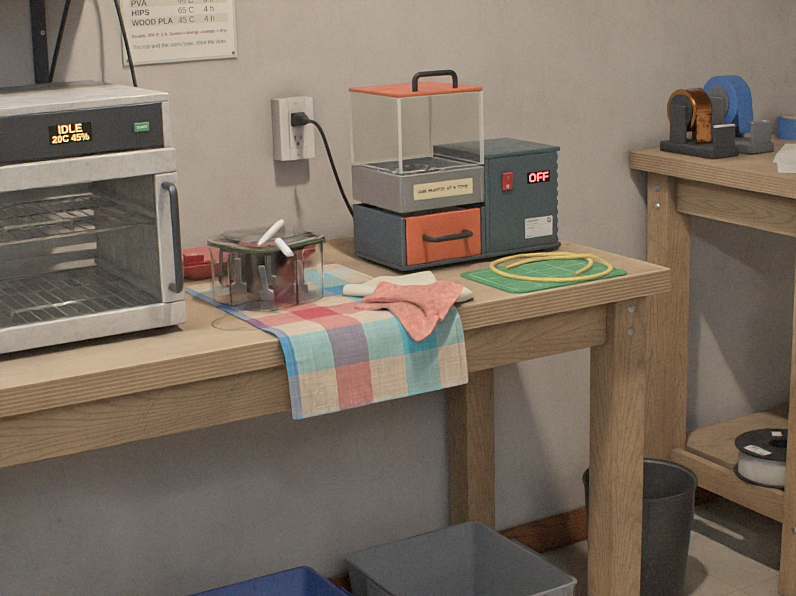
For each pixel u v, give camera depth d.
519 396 2.997
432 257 2.347
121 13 2.372
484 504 2.852
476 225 2.381
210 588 2.694
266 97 2.551
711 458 3.064
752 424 3.255
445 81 2.744
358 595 2.593
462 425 2.801
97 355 1.905
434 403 2.884
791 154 2.858
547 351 2.283
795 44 3.225
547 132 2.897
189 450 2.612
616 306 2.311
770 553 3.055
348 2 2.599
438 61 2.726
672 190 2.963
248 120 2.542
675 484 2.893
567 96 2.906
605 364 2.357
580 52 2.901
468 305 2.117
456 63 2.749
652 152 2.972
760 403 3.399
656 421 3.106
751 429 3.221
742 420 3.286
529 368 2.996
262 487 2.710
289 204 2.620
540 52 2.848
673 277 3.014
